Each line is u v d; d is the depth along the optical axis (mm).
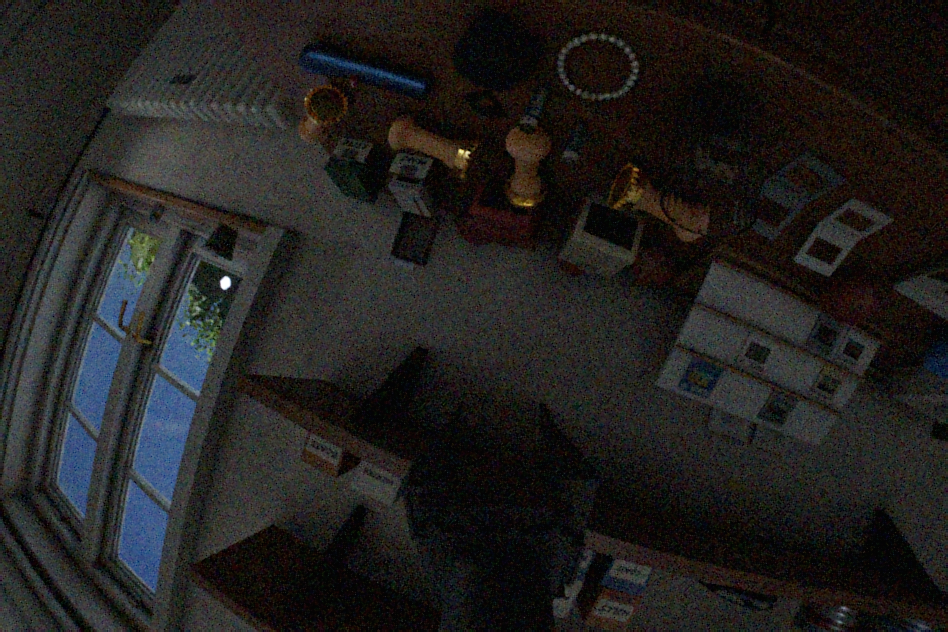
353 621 410
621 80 233
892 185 174
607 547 317
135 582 733
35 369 794
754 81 177
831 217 241
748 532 485
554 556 167
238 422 617
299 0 236
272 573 433
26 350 755
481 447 565
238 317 599
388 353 608
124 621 650
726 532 469
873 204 200
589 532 322
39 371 810
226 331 598
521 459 555
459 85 306
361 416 420
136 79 722
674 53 189
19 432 753
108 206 922
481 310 603
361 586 499
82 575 687
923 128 134
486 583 143
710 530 457
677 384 443
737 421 515
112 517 764
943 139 131
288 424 606
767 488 494
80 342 898
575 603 501
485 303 605
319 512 572
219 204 714
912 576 318
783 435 498
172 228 848
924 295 235
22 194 720
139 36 868
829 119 166
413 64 294
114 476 786
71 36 652
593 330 578
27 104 627
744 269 379
